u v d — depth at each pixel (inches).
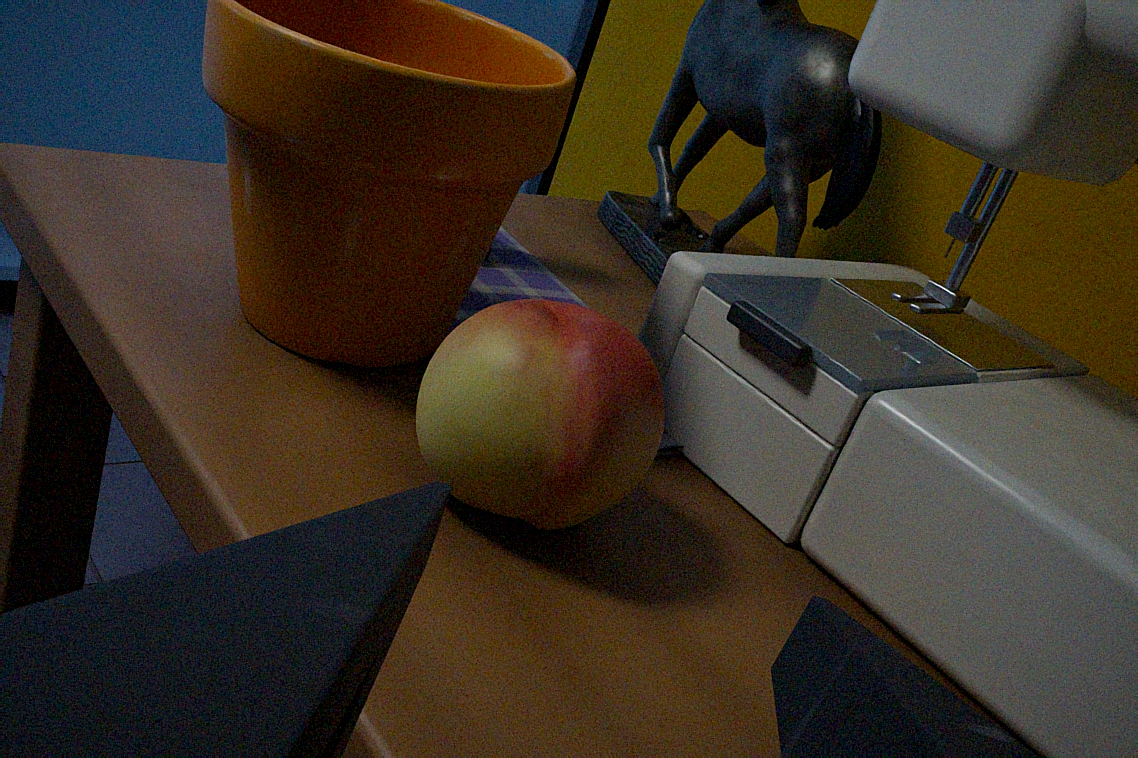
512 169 15.80
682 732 12.38
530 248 25.70
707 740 12.40
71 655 2.05
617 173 40.18
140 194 21.02
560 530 15.29
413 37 19.11
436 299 17.20
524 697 12.05
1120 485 15.38
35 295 21.30
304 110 14.50
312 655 2.38
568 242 27.05
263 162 15.57
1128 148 17.66
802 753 3.81
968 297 19.37
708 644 14.04
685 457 18.59
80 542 24.38
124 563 56.06
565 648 13.03
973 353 18.70
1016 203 28.83
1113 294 27.04
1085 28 15.24
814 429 16.44
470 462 13.87
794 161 22.64
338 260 16.06
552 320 14.58
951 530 14.80
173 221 20.40
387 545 3.15
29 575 24.03
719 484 17.90
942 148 30.37
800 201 22.58
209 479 13.74
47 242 18.27
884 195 31.80
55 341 21.57
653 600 14.51
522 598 13.63
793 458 16.75
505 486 13.88
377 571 2.95
